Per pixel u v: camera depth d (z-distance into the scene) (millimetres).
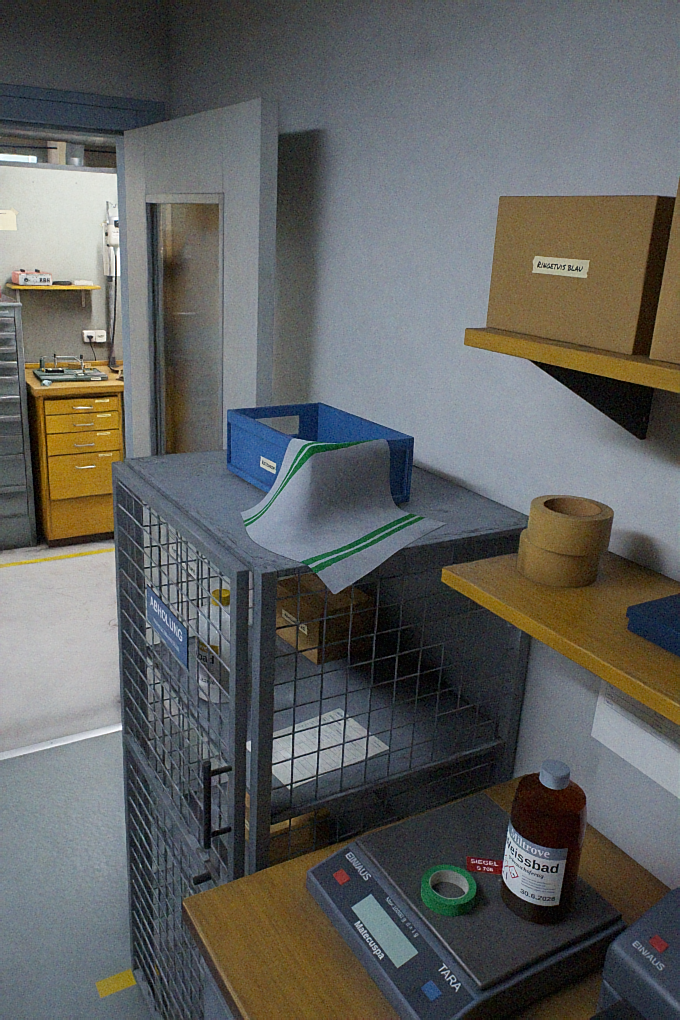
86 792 2788
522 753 1519
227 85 2217
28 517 4729
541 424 1376
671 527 1181
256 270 1786
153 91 2542
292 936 1138
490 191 1412
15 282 4733
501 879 1159
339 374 1907
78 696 3337
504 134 1367
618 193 1189
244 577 1158
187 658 1388
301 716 1555
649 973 950
